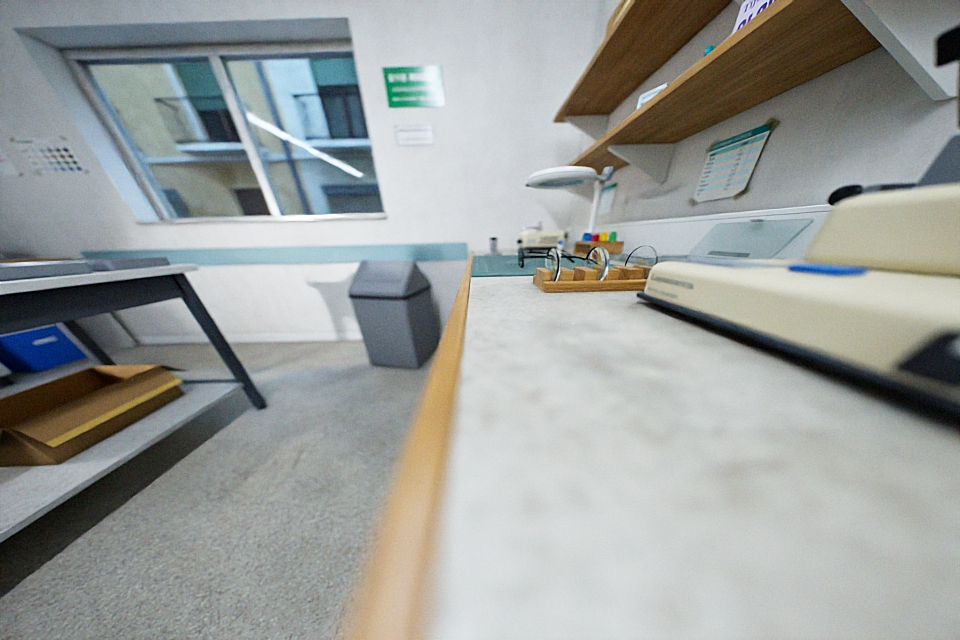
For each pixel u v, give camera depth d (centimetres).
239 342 206.6
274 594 58.5
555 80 128.4
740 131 58.2
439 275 179.9
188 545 68.4
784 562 5.7
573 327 20.5
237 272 178.6
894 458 8.2
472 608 5.1
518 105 133.3
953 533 6.2
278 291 185.9
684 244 62.8
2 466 72.4
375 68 126.1
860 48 37.9
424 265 176.2
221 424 113.7
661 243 70.6
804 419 10.0
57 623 54.8
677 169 76.5
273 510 76.8
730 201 61.0
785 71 43.0
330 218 158.7
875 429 9.4
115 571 63.3
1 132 138.8
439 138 140.3
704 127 65.3
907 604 5.0
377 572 5.7
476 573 5.7
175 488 84.5
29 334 161.4
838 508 6.8
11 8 116.0
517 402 11.4
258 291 185.9
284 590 59.1
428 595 5.4
